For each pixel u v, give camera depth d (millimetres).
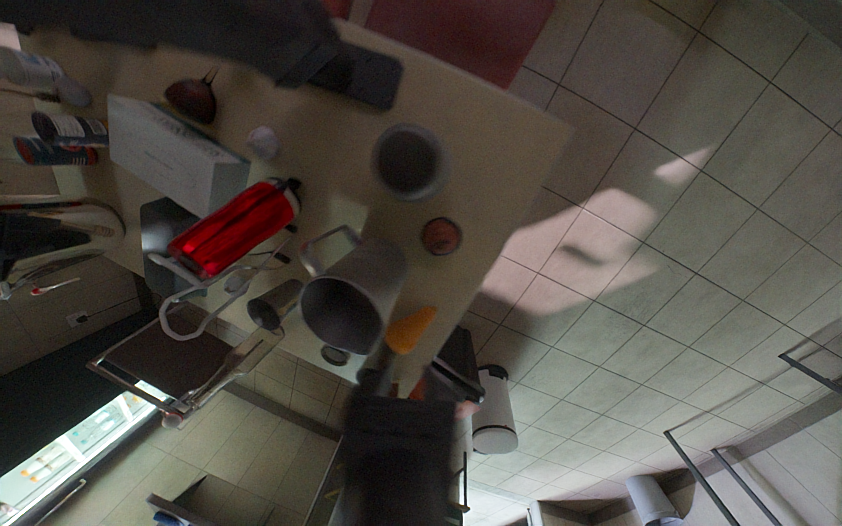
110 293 1411
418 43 498
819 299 997
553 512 2119
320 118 336
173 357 678
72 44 332
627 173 929
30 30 322
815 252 917
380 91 302
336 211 393
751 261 982
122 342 645
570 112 876
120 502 1164
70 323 1228
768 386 1252
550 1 433
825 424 1165
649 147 877
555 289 1193
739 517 1311
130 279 1507
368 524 88
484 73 505
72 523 1024
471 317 1334
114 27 77
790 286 996
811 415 1229
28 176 891
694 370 1278
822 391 1212
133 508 1169
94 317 1363
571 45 786
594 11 734
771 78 715
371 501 99
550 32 780
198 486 1373
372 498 101
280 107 336
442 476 135
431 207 368
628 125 859
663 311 1154
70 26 67
